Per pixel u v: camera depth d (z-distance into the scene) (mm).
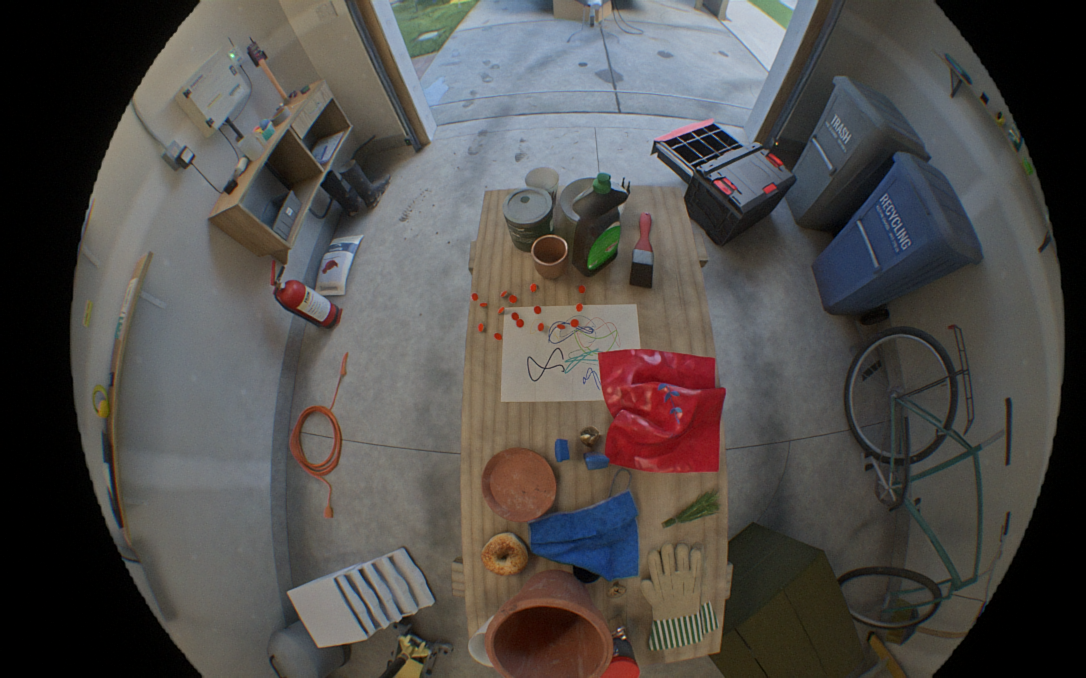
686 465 579
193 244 711
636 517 557
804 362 1375
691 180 1443
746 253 1575
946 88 453
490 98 2095
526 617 467
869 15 617
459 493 1245
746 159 1369
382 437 1322
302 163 1148
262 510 1015
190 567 449
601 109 1992
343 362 1424
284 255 1228
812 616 601
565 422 621
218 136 689
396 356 1444
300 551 1113
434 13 3182
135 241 387
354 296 1560
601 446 604
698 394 561
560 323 685
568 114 1975
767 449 1256
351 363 1439
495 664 322
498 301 705
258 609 725
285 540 1109
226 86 565
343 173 1413
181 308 682
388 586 1040
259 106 868
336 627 804
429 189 1779
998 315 530
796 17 947
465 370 658
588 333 676
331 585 875
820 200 1365
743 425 1298
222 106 597
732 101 2077
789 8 3943
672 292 702
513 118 1981
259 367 1155
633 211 775
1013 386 416
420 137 1870
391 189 1806
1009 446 316
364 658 926
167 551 357
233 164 836
